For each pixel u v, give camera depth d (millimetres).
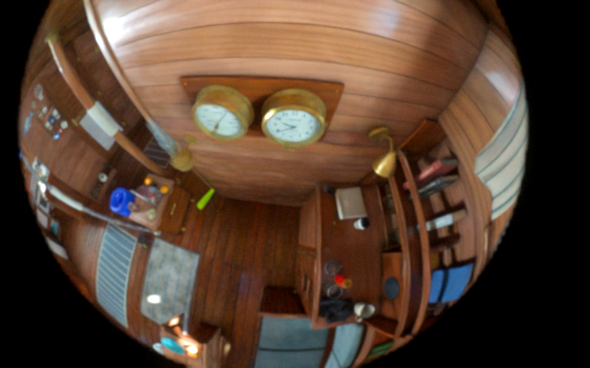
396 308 266
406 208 480
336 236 706
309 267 743
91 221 1123
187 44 338
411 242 379
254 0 255
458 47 209
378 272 526
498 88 126
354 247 651
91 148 1484
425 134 459
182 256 1168
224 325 701
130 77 430
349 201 835
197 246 1271
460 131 295
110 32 285
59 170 824
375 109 434
